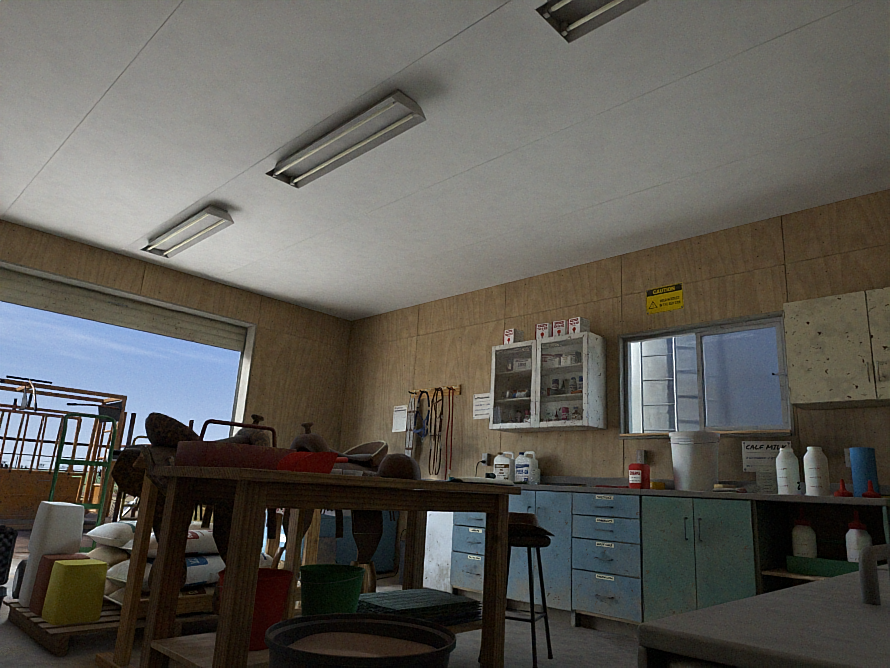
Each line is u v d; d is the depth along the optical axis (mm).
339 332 7366
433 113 3292
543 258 5215
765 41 2657
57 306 5434
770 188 3875
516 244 4954
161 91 3229
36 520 3424
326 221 4715
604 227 4558
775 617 388
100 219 4906
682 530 3630
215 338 6453
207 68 3029
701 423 4373
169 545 2364
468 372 5966
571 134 3414
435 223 4646
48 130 3659
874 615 416
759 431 4001
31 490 8613
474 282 5903
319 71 3006
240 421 6343
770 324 4190
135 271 5733
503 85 3036
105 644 2997
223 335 6532
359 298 6601
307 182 3947
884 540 3440
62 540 3387
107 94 3280
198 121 3483
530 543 3091
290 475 2110
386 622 2133
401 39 2762
